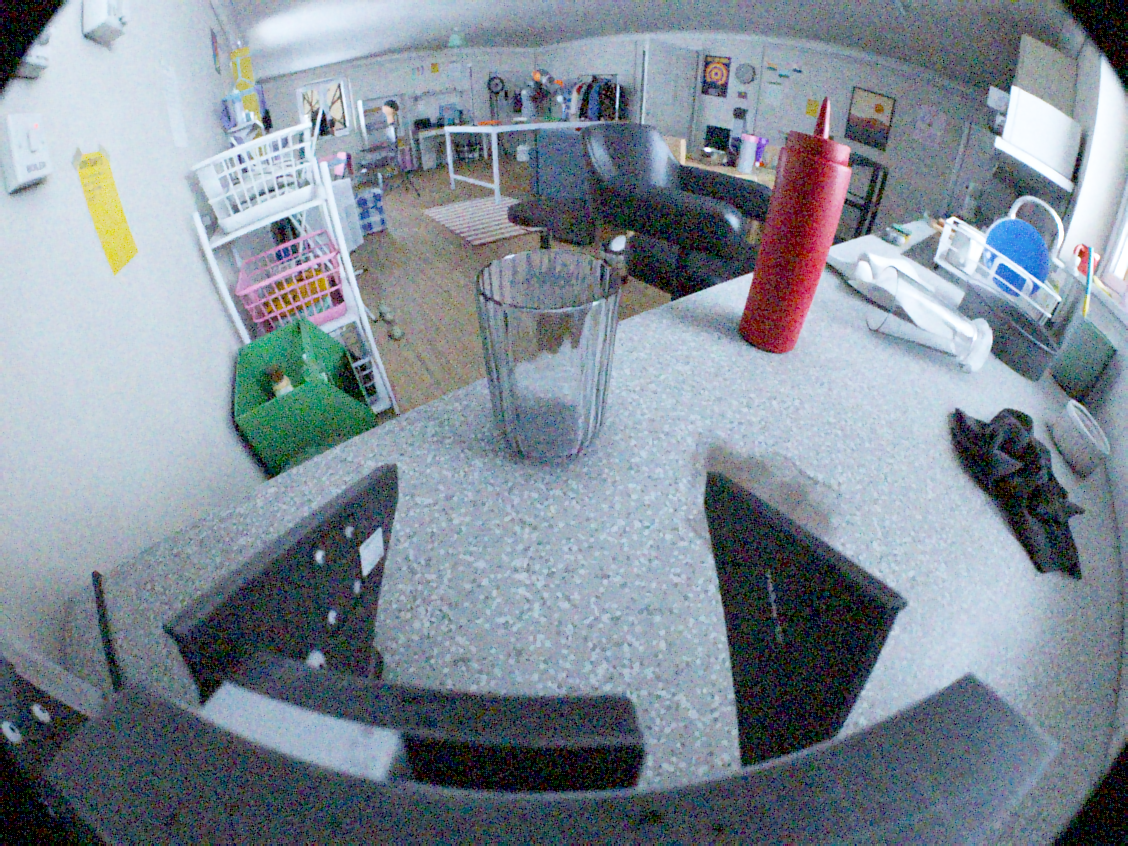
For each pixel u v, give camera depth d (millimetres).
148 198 428
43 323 150
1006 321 307
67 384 188
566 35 4453
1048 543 145
